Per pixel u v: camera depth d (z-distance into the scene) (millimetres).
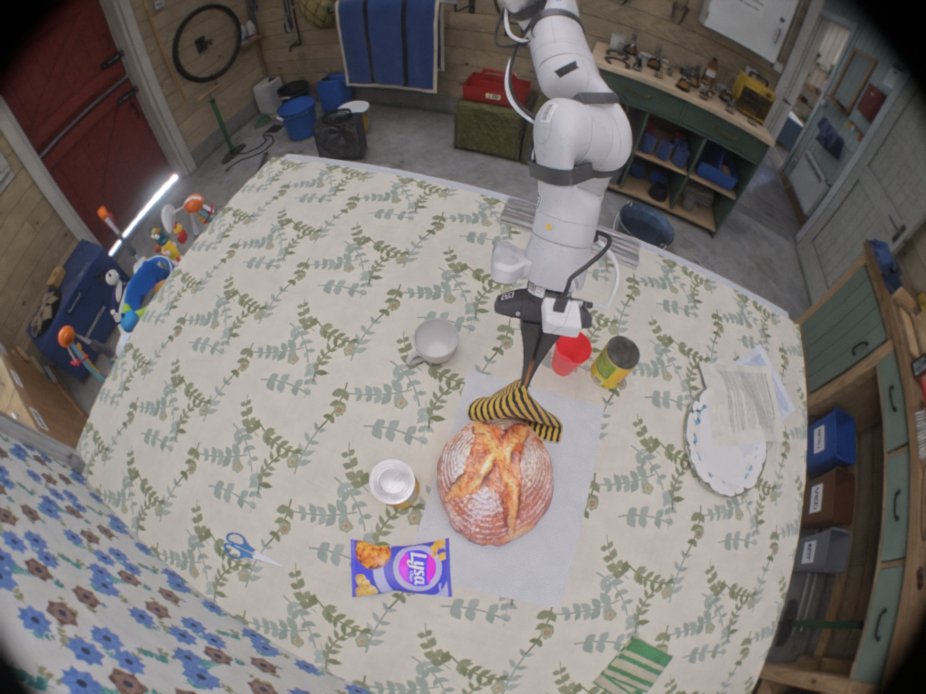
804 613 1048
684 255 1980
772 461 711
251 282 913
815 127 1863
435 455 734
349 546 653
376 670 545
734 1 870
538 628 587
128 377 788
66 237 1447
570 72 311
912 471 535
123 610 323
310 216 1014
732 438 732
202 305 884
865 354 983
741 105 1402
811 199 2007
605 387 791
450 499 633
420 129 2458
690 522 664
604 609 597
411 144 2365
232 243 978
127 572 438
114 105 1409
